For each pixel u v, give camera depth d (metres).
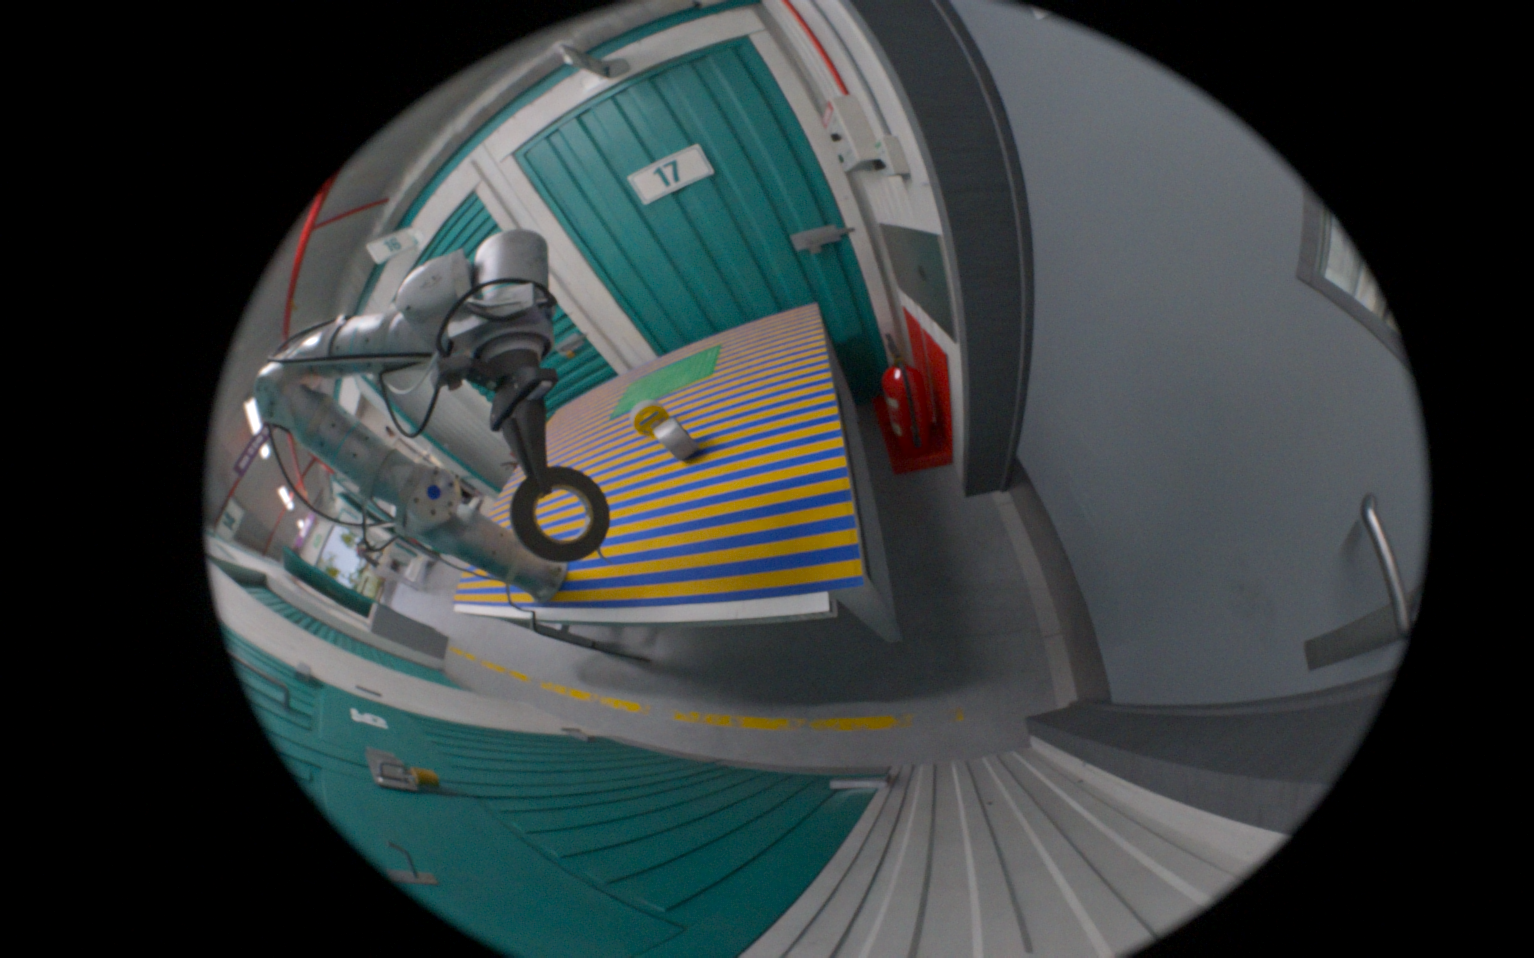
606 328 1.285
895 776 0.639
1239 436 0.190
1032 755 0.572
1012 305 0.591
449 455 1.465
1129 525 0.484
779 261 1.093
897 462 1.403
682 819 0.344
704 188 0.759
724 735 0.962
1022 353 0.696
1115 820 0.146
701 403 0.886
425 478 0.320
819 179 0.763
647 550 0.593
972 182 0.345
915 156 0.351
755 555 0.513
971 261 0.508
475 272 0.173
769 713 0.987
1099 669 0.595
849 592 0.455
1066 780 0.345
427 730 0.285
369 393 0.879
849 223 0.934
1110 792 0.226
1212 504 0.260
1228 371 0.176
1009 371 0.761
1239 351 0.146
